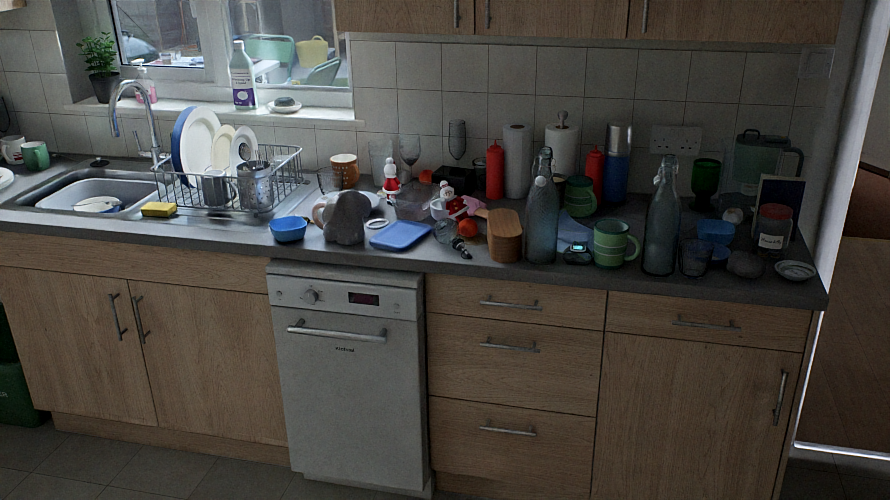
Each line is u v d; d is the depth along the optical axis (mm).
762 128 2307
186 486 2593
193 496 2550
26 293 2516
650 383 2107
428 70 2474
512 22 2039
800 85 2232
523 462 2328
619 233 1945
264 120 2682
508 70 2413
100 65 2842
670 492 2246
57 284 2468
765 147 2132
